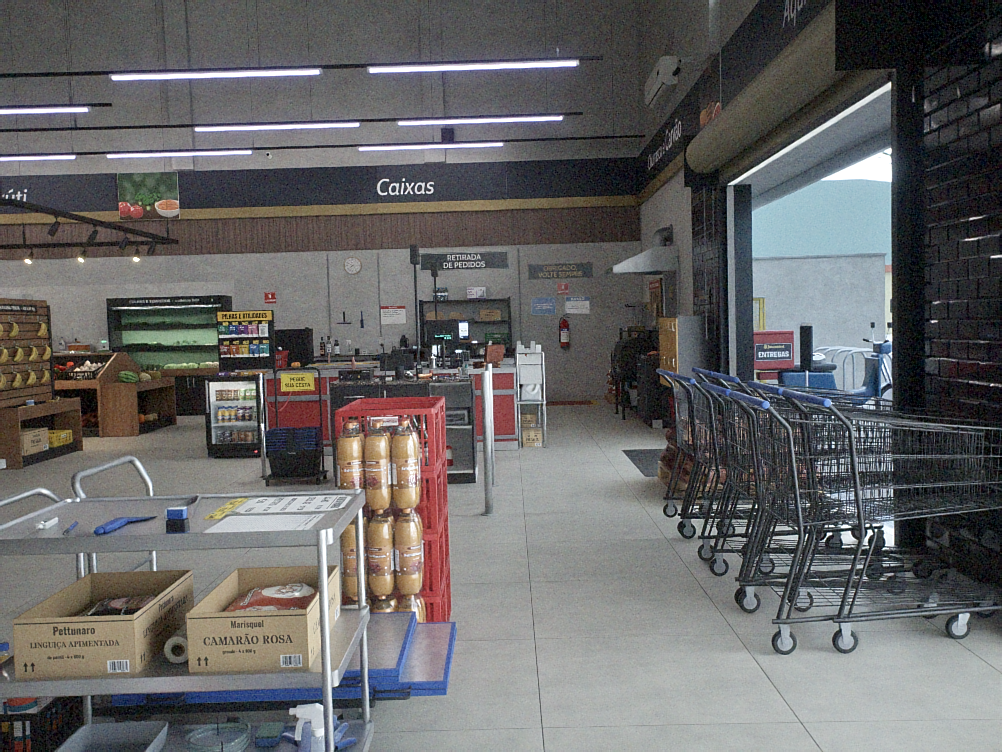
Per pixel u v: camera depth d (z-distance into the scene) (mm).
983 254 4414
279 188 15403
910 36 5127
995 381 4342
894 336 5260
